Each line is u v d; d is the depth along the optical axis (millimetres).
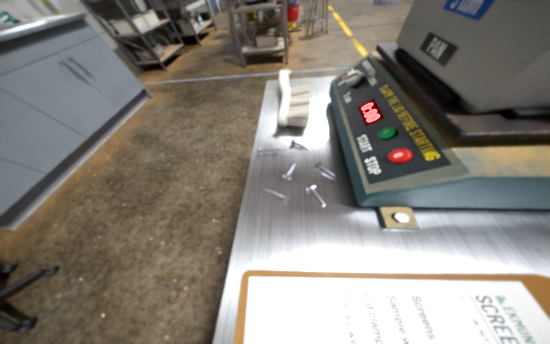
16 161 1109
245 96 1974
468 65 170
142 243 991
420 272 204
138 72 2778
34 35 1195
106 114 1643
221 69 2578
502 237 222
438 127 197
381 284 200
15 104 1109
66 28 1364
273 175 323
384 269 213
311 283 208
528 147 168
